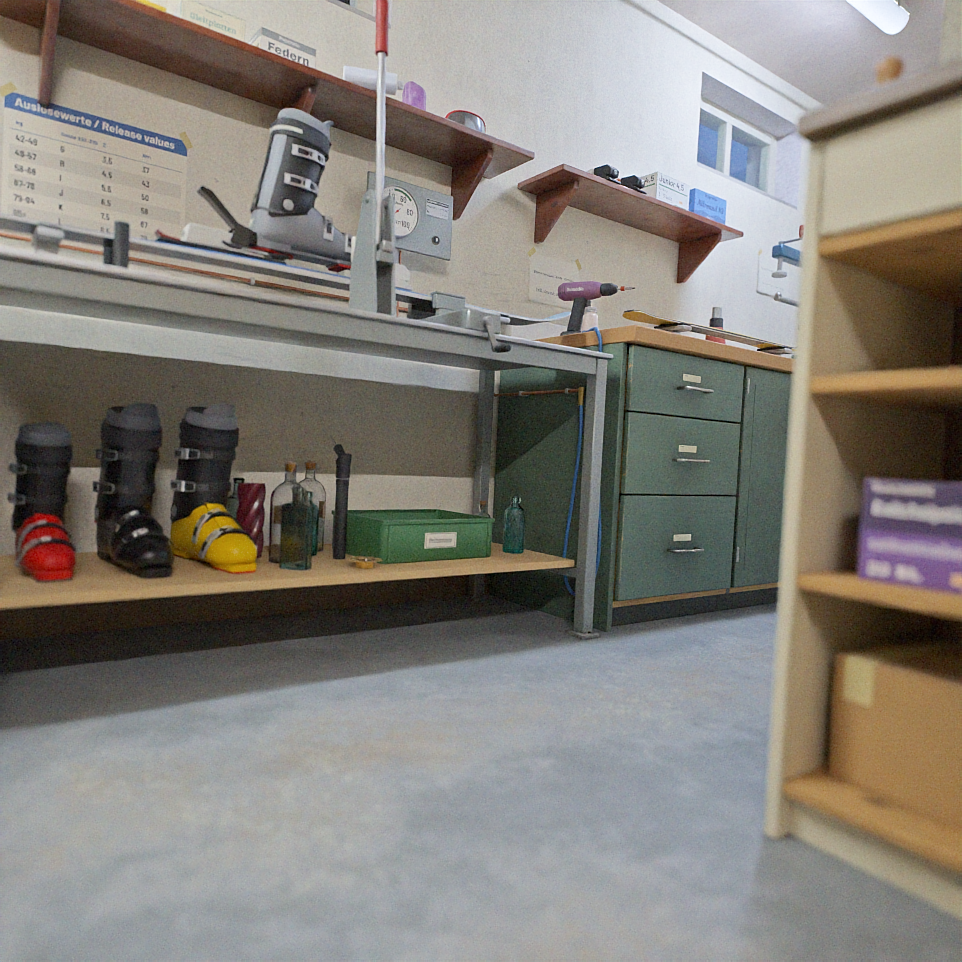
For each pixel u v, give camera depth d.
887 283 1.054
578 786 1.087
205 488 1.647
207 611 1.962
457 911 0.777
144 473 1.571
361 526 1.845
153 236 1.824
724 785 1.115
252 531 1.763
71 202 1.714
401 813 0.980
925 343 1.138
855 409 1.019
